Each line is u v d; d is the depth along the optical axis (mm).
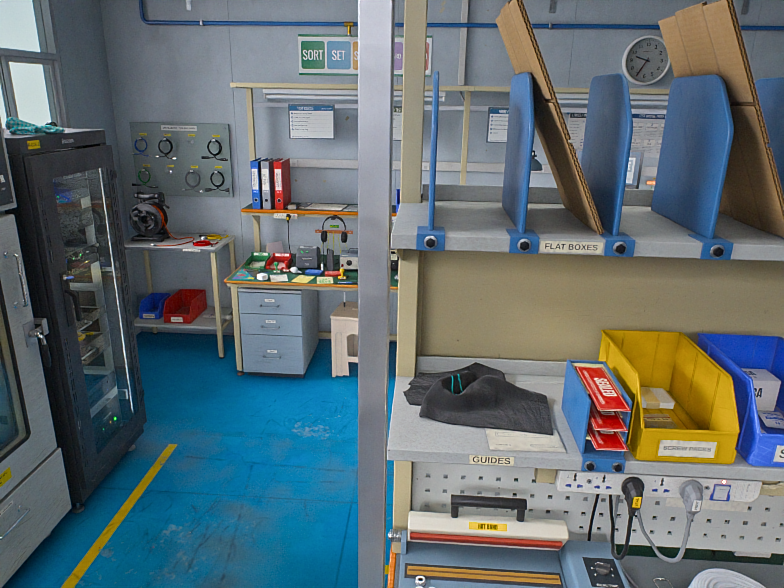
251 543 2531
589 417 977
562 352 1243
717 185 805
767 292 1173
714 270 1166
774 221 841
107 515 2684
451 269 1203
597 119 932
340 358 3993
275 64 4049
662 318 1204
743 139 834
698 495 911
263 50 4027
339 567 2410
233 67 4075
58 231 2349
